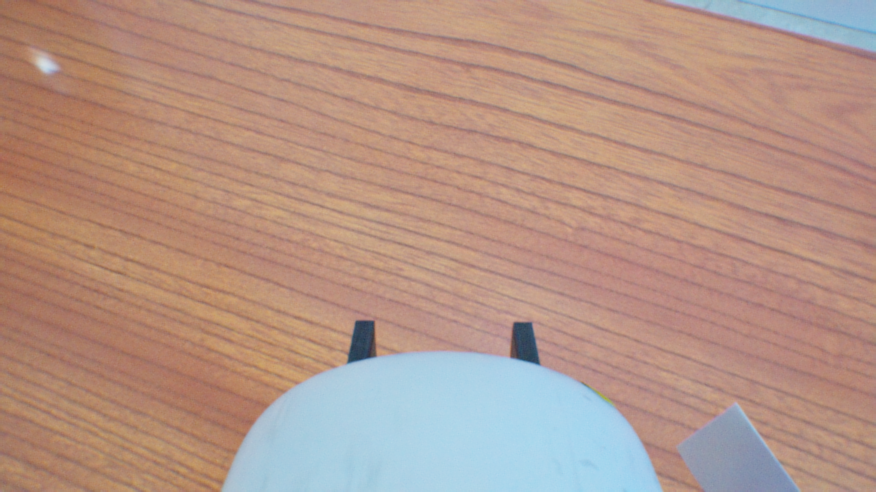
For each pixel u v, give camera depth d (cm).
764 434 25.3
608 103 34.6
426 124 33.5
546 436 8.7
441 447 8.2
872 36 38.0
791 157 32.8
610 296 28.4
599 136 33.3
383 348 26.9
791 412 25.8
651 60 36.4
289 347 26.8
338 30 37.2
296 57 36.0
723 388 26.2
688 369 26.6
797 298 28.5
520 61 36.2
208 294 28.0
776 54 36.9
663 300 28.3
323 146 32.6
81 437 24.7
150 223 29.9
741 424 16.1
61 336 26.9
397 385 9.4
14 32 36.6
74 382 25.8
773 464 15.4
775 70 36.2
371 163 32.1
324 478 8.1
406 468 8.0
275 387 25.9
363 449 8.3
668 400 25.9
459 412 8.8
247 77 35.1
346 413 9.0
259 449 9.3
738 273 29.1
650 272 29.1
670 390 26.2
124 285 28.2
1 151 32.0
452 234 29.9
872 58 36.9
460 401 9.0
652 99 34.8
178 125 33.2
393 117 33.7
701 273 29.1
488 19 38.0
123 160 31.9
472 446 8.3
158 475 24.0
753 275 29.1
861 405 26.0
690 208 31.0
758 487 16.6
